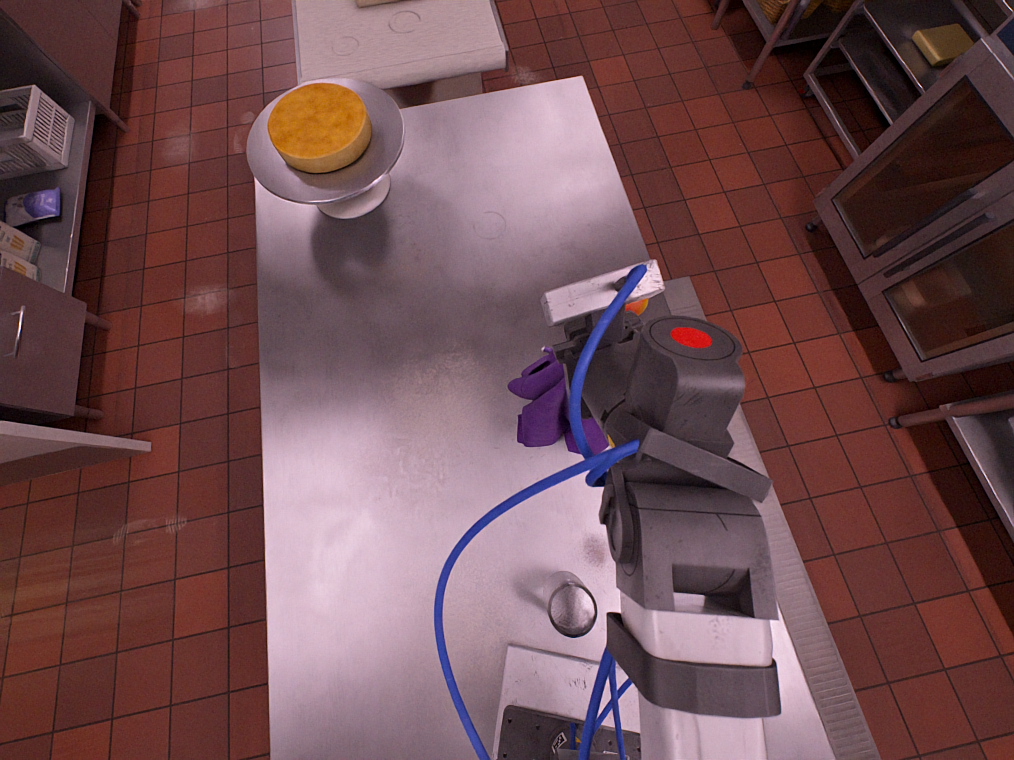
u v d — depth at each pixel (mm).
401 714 580
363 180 708
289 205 854
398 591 627
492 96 928
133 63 2286
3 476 1477
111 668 1395
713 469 224
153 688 1373
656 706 196
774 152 1963
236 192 1991
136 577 1479
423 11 1021
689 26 2237
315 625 617
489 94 930
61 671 1397
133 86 2232
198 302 1813
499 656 597
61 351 1533
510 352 740
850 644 1349
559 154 872
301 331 765
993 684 1304
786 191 1893
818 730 559
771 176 1921
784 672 581
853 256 1576
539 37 2248
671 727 186
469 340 749
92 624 1437
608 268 785
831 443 1545
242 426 1636
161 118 2154
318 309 778
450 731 572
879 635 1354
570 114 905
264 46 2294
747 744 182
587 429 601
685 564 205
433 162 876
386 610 620
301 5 1042
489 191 849
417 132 903
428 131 903
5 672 1401
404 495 670
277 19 2359
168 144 2098
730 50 2173
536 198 840
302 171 718
